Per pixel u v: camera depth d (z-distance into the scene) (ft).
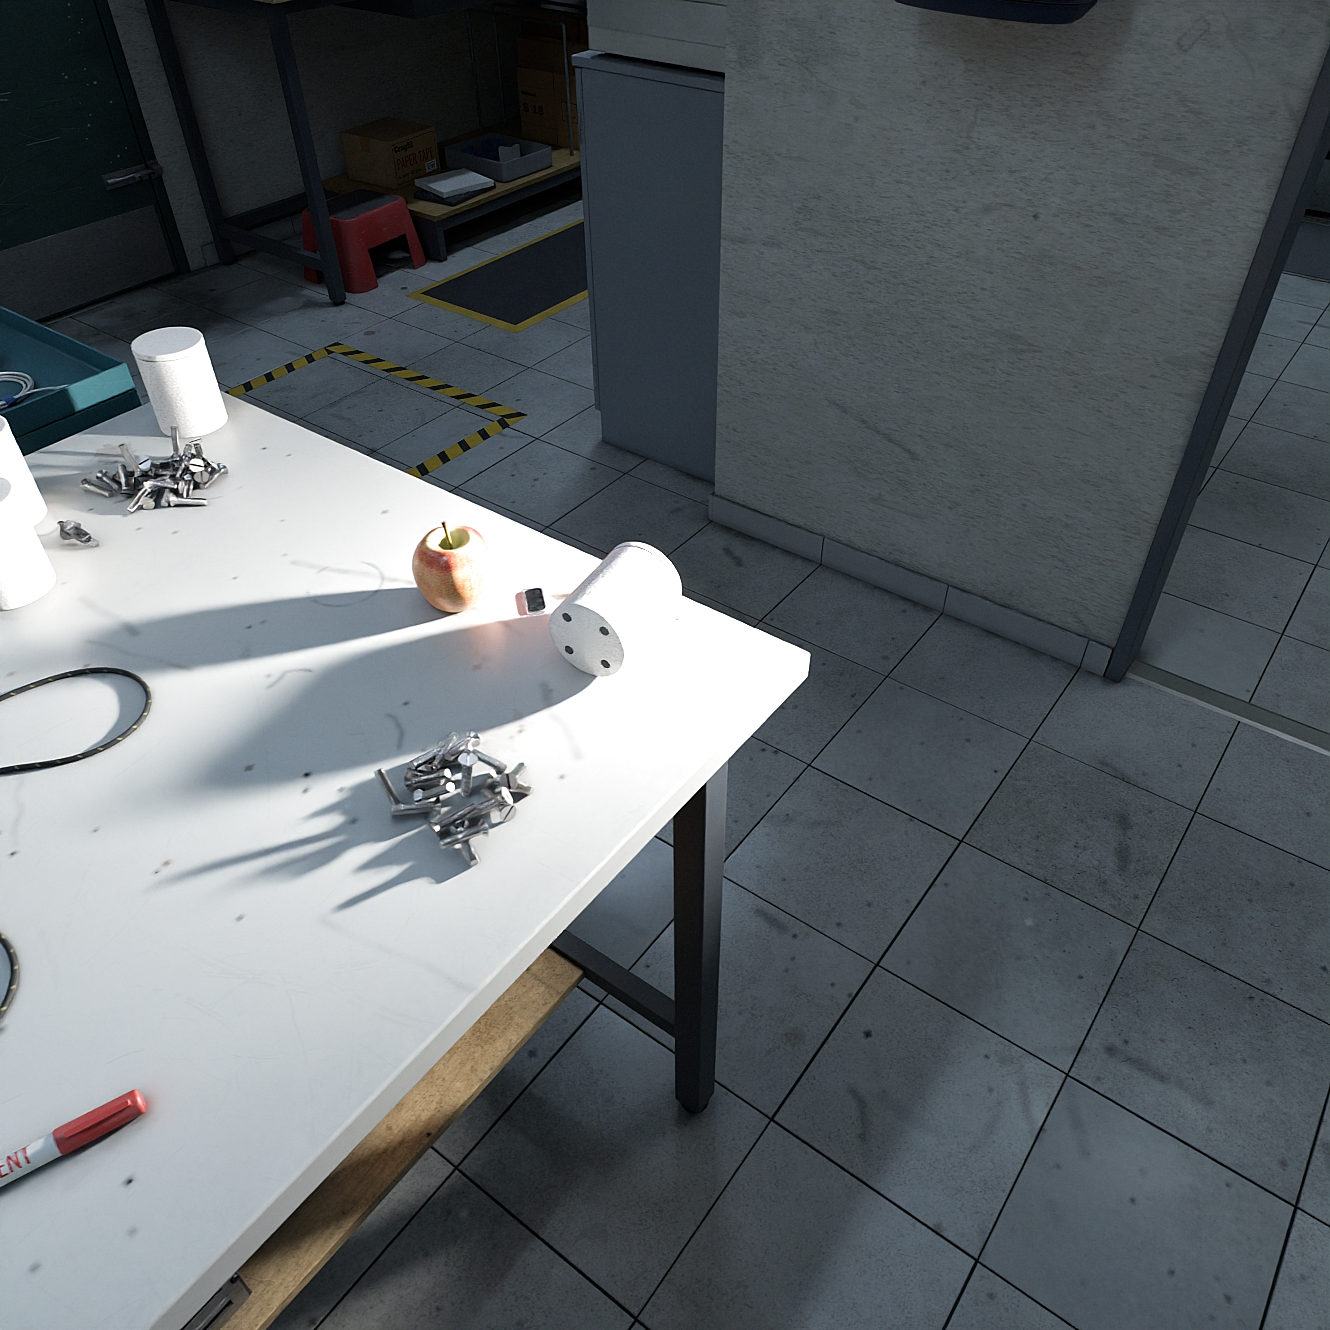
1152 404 5.860
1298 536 8.156
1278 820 6.055
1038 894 5.678
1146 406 5.886
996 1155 4.647
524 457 9.086
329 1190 3.962
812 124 6.156
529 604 3.293
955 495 6.931
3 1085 2.144
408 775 2.714
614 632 2.902
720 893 3.819
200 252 12.205
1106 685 6.907
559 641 3.038
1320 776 6.305
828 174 6.262
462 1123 4.762
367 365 10.404
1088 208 5.515
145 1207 1.966
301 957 2.362
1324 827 6.015
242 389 10.029
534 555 3.501
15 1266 1.893
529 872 2.534
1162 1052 5.004
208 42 11.374
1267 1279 4.278
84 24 10.365
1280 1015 5.145
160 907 2.464
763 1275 4.292
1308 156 4.813
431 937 2.399
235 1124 2.081
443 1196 4.527
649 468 8.945
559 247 12.677
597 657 2.999
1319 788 6.234
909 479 7.077
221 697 2.995
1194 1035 5.068
